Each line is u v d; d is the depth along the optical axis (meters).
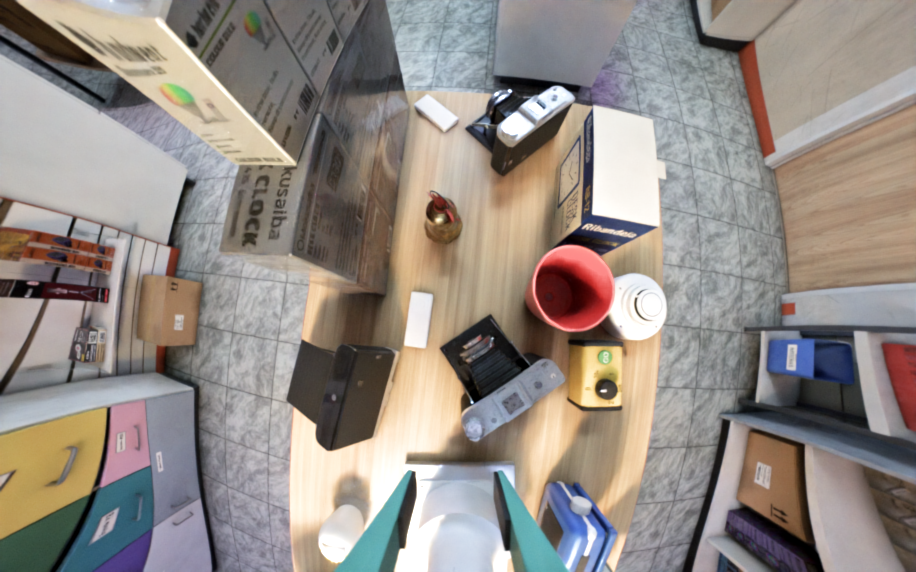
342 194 0.239
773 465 0.876
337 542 0.310
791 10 1.186
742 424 1.057
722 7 1.278
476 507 0.308
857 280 0.915
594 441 0.375
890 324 0.817
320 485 0.393
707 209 1.295
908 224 0.850
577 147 0.330
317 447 0.400
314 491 0.392
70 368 0.779
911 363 0.673
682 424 1.187
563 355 0.392
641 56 1.429
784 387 1.025
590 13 0.898
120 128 0.901
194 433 1.302
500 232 0.418
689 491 1.137
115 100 1.777
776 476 0.856
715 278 1.253
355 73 0.225
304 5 0.126
